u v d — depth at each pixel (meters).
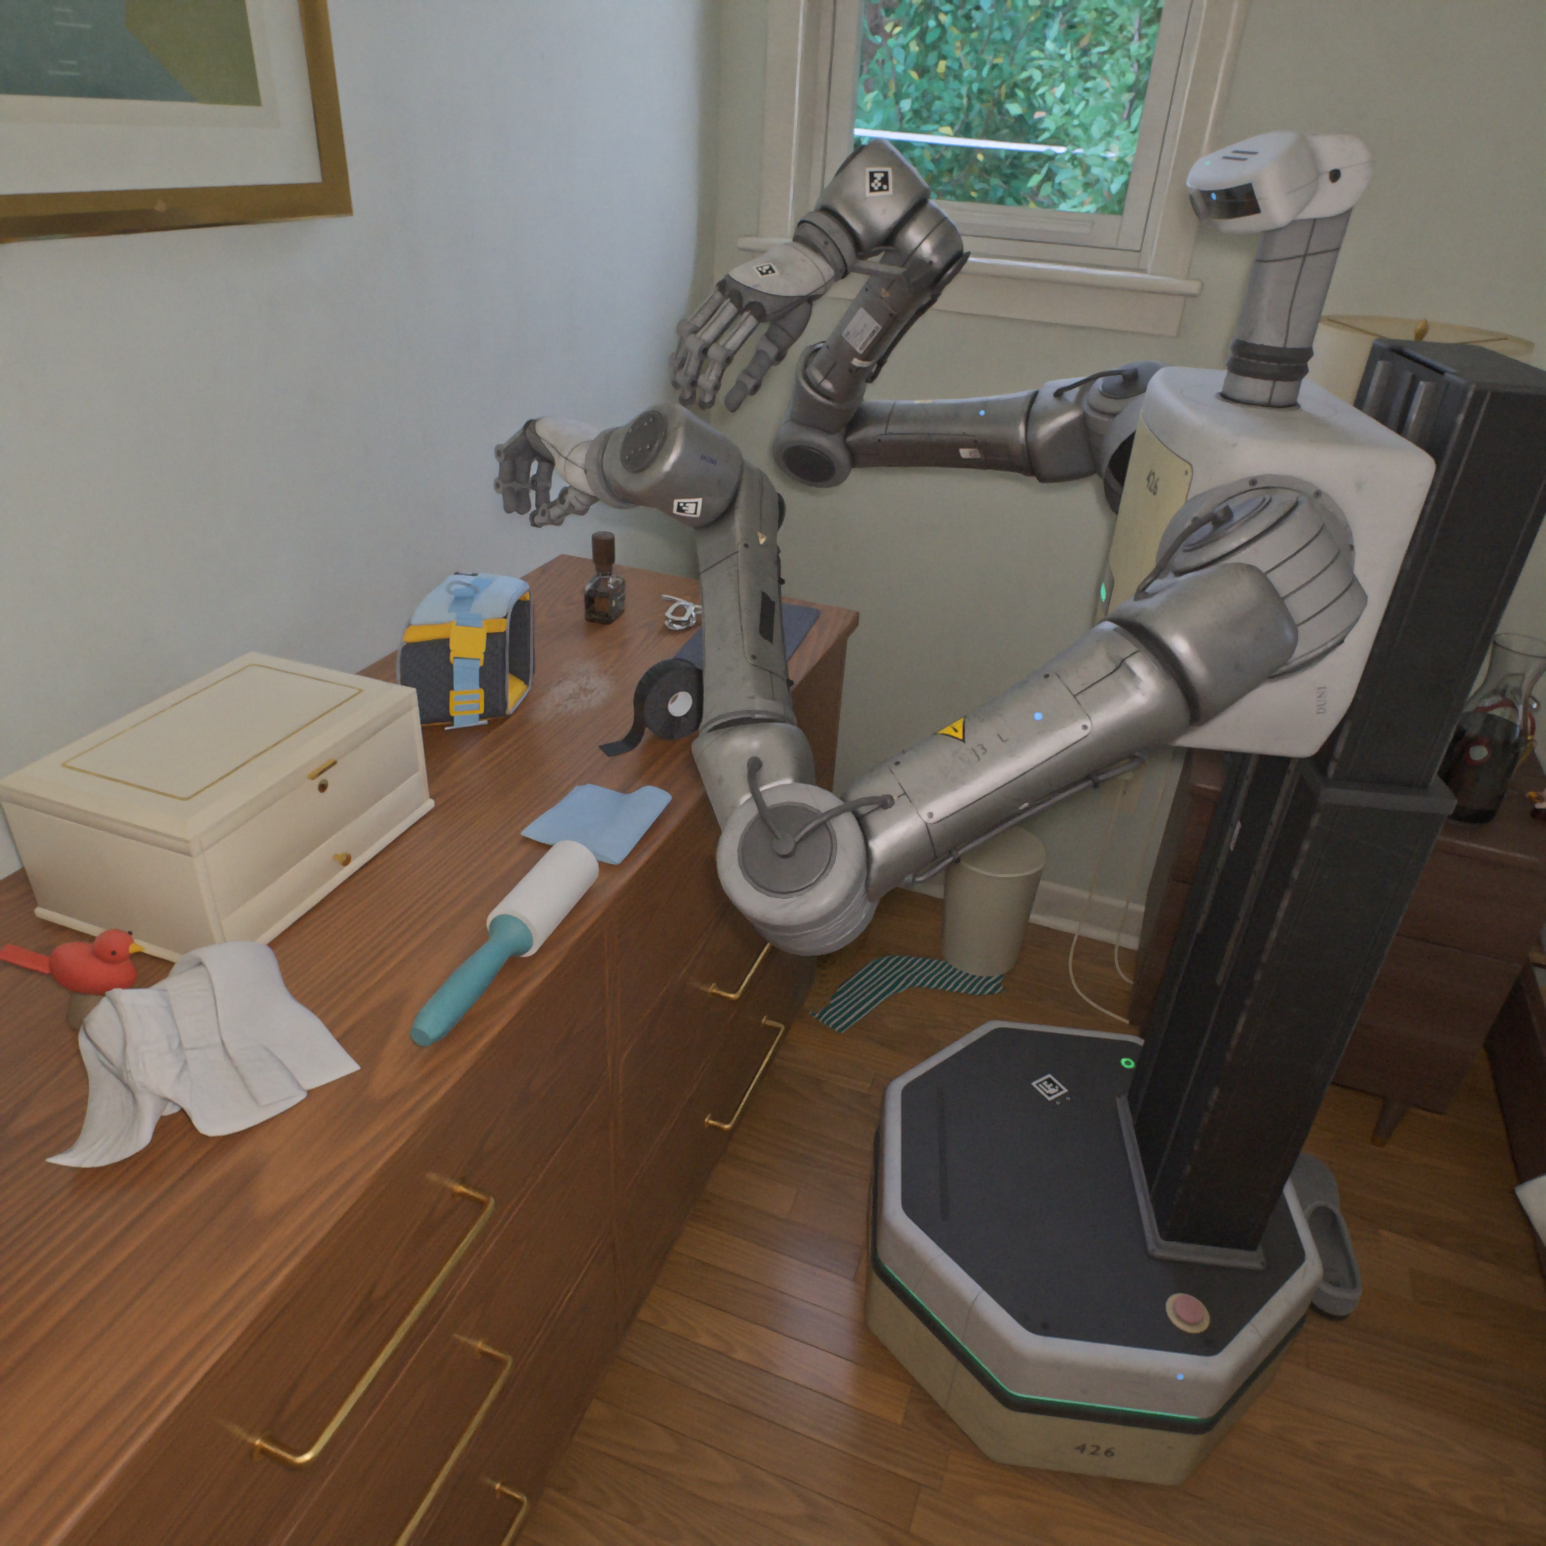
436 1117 0.744
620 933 1.007
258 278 1.025
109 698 0.979
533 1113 0.919
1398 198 1.544
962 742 0.754
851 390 1.242
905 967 2.134
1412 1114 1.888
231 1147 0.699
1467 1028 1.608
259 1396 0.648
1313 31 1.493
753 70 1.759
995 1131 1.470
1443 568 0.899
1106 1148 1.456
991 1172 1.412
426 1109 0.734
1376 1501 1.342
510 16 1.272
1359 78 1.499
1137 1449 1.276
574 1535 1.260
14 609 0.878
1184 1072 1.288
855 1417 1.393
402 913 0.907
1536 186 1.485
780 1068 1.896
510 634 1.234
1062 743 0.739
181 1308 0.606
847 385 1.232
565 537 1.659
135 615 0.984
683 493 0.847
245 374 1.037
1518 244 1.520
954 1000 2.069
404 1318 0.729
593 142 1.489
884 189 1.019
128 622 0.979
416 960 0.859
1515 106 1.456
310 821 0.881
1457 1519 1.329
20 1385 0.565
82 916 0.855
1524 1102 1.579
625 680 1.298
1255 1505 1.330
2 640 0.874
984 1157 1.432
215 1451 0.621
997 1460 1.317
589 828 1.000
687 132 1.725
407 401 1.258
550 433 0.946
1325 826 1.013
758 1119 1.797
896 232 1.039
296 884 0.882
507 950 0.836
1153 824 2.041
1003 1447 1.302
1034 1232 1.339
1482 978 1.565
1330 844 1.022
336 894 0.924
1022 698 0.756
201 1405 0.581
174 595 1.019
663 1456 1.340
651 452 0.830
